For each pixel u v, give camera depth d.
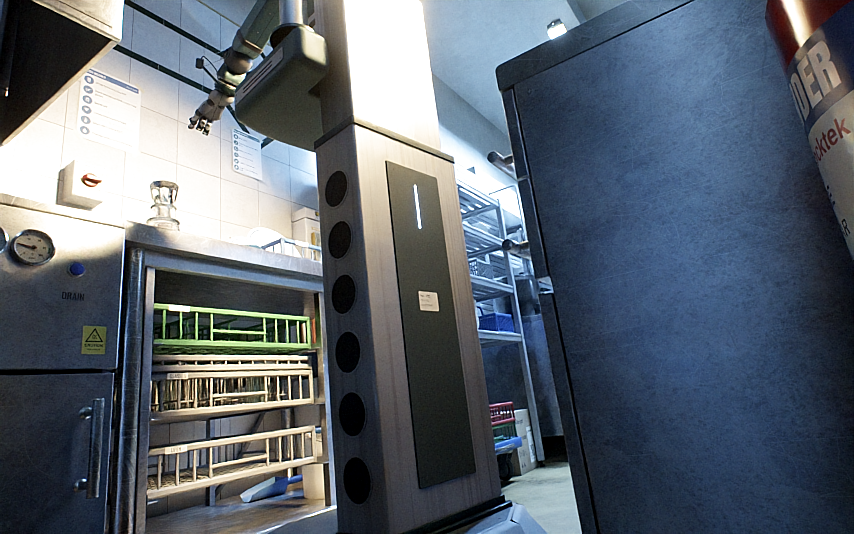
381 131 0.885
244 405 1.288
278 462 1.462
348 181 0.826
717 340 0.503
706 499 0.486
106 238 1.003
